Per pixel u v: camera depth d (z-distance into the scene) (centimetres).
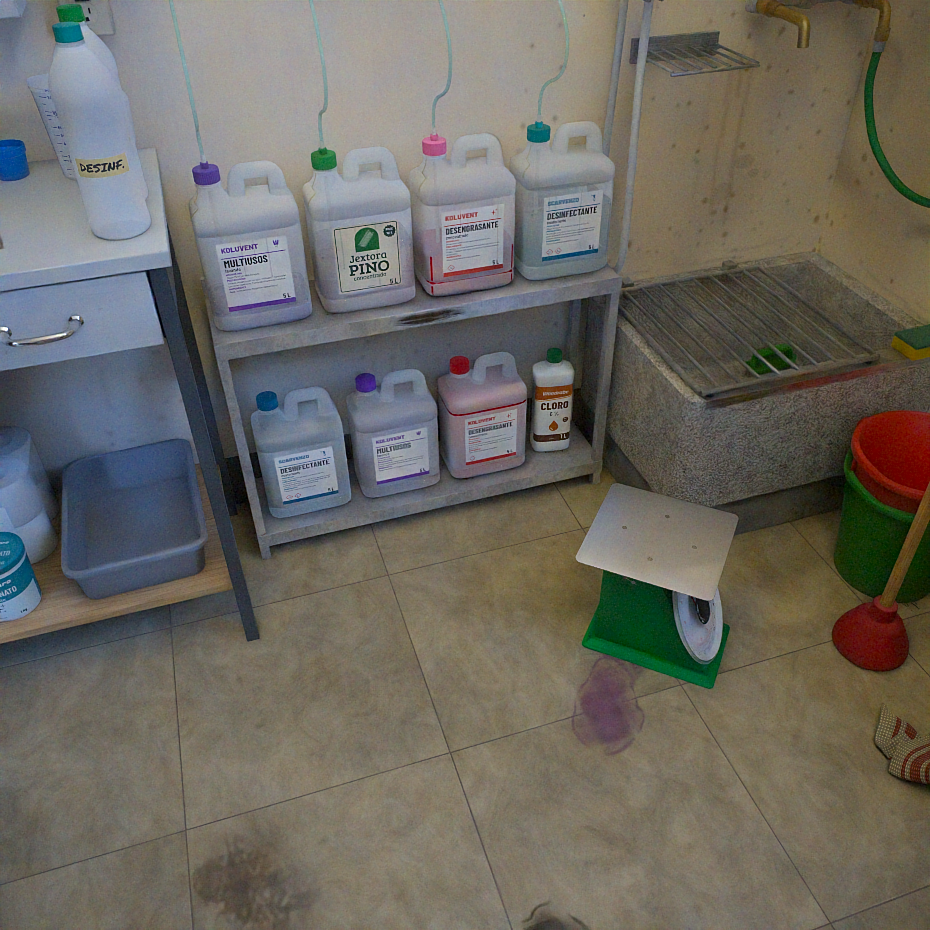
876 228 195.0
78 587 165.3
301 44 151.8
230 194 151.4
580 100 173.8
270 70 152.8
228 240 163.8
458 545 195.3
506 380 192.8
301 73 154.6
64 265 117.4
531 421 208.7
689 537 158.2
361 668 169.0
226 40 147.9
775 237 209.7
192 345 175.1
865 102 176.3
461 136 170.6
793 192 203.4
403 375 188.0
